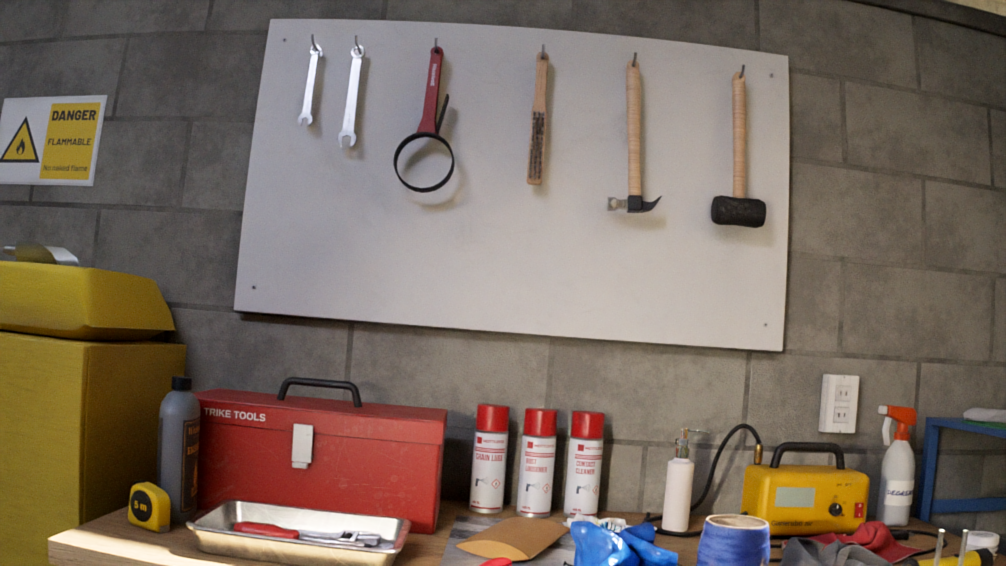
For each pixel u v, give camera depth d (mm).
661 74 1543
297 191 1538
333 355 1547
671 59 1545
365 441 1238
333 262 1528
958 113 1562
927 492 1485
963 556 945
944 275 1539
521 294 1519
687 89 1541
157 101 1588
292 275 1528
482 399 1538
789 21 1579
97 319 1208
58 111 1589
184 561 936
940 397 1523
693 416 1530
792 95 1568
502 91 1545
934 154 1556
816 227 1550
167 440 1105
